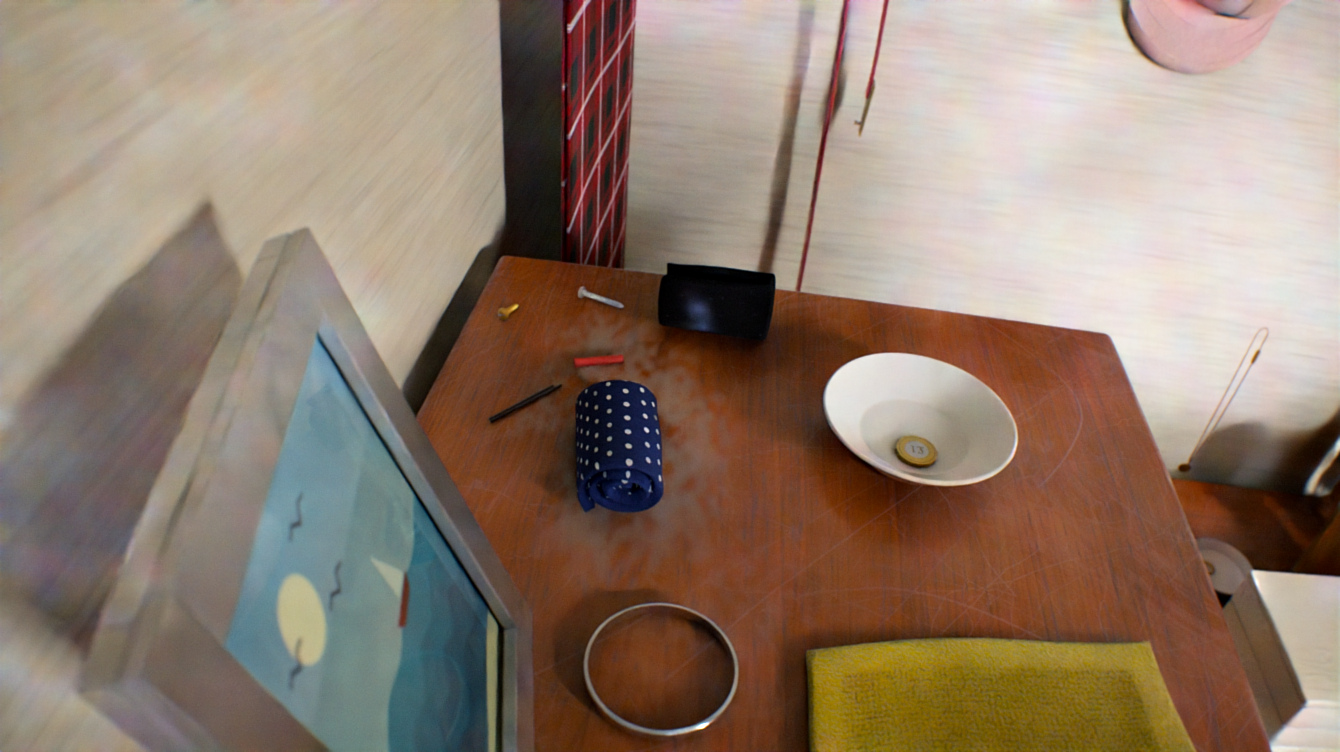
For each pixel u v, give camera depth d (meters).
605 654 0.385
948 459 0.481
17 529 0.230
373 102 0.437
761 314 0.548
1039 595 0.417
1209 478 1.135
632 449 0.438
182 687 0.154
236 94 0.314
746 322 0.550
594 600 0.408
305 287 0.255
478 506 0.451
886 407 0.514
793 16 0.875
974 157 0.931
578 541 0.436
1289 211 0.896
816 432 0.506
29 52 0.211
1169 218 0.929
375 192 0.457
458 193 0.594
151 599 0.159
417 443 0.313
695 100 0.946
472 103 0.595
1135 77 0.847
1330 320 0.963
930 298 1.044
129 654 0.149
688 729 0.351
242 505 0.193
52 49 0.219
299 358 0.240
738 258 1.055
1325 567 0.921
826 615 0.406
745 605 0.409
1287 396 1.036
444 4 0.513
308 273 0.259
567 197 0.651
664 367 0.548
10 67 0.205
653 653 0.387
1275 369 1.017
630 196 1.029
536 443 0.490
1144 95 0.856
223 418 0.199
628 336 0.571
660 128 0.972
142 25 0.255
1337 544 0.903
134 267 0.271
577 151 0.665
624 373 0.541
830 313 0.602
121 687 0.146
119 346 0.268
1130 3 0.798
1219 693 0.372
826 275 1.049
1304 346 0.990
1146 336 1.023
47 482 0.241
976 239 0.988
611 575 0.420
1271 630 0.784
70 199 0.236
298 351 0.240
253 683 0.177
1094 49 0.839
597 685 0.373
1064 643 0.389
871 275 1.039
